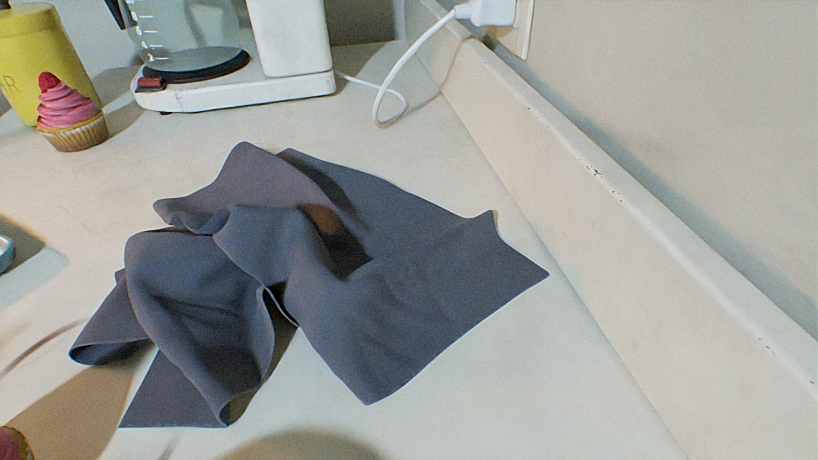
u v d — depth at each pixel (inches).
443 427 9.21
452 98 21.09
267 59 21.27
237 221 11.06
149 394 10.01
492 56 16.60
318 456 8.85
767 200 7.56
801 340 6.38
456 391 9.83
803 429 6.03
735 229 8.28
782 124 7.11
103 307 11.46
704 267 7.60
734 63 7.79
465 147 18.49
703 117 8.62
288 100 23.16
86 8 28.08
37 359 10.95
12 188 17.33
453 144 18.73
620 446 8.77
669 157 9.67
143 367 10.64
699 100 8.65
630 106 10.68
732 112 7.97
